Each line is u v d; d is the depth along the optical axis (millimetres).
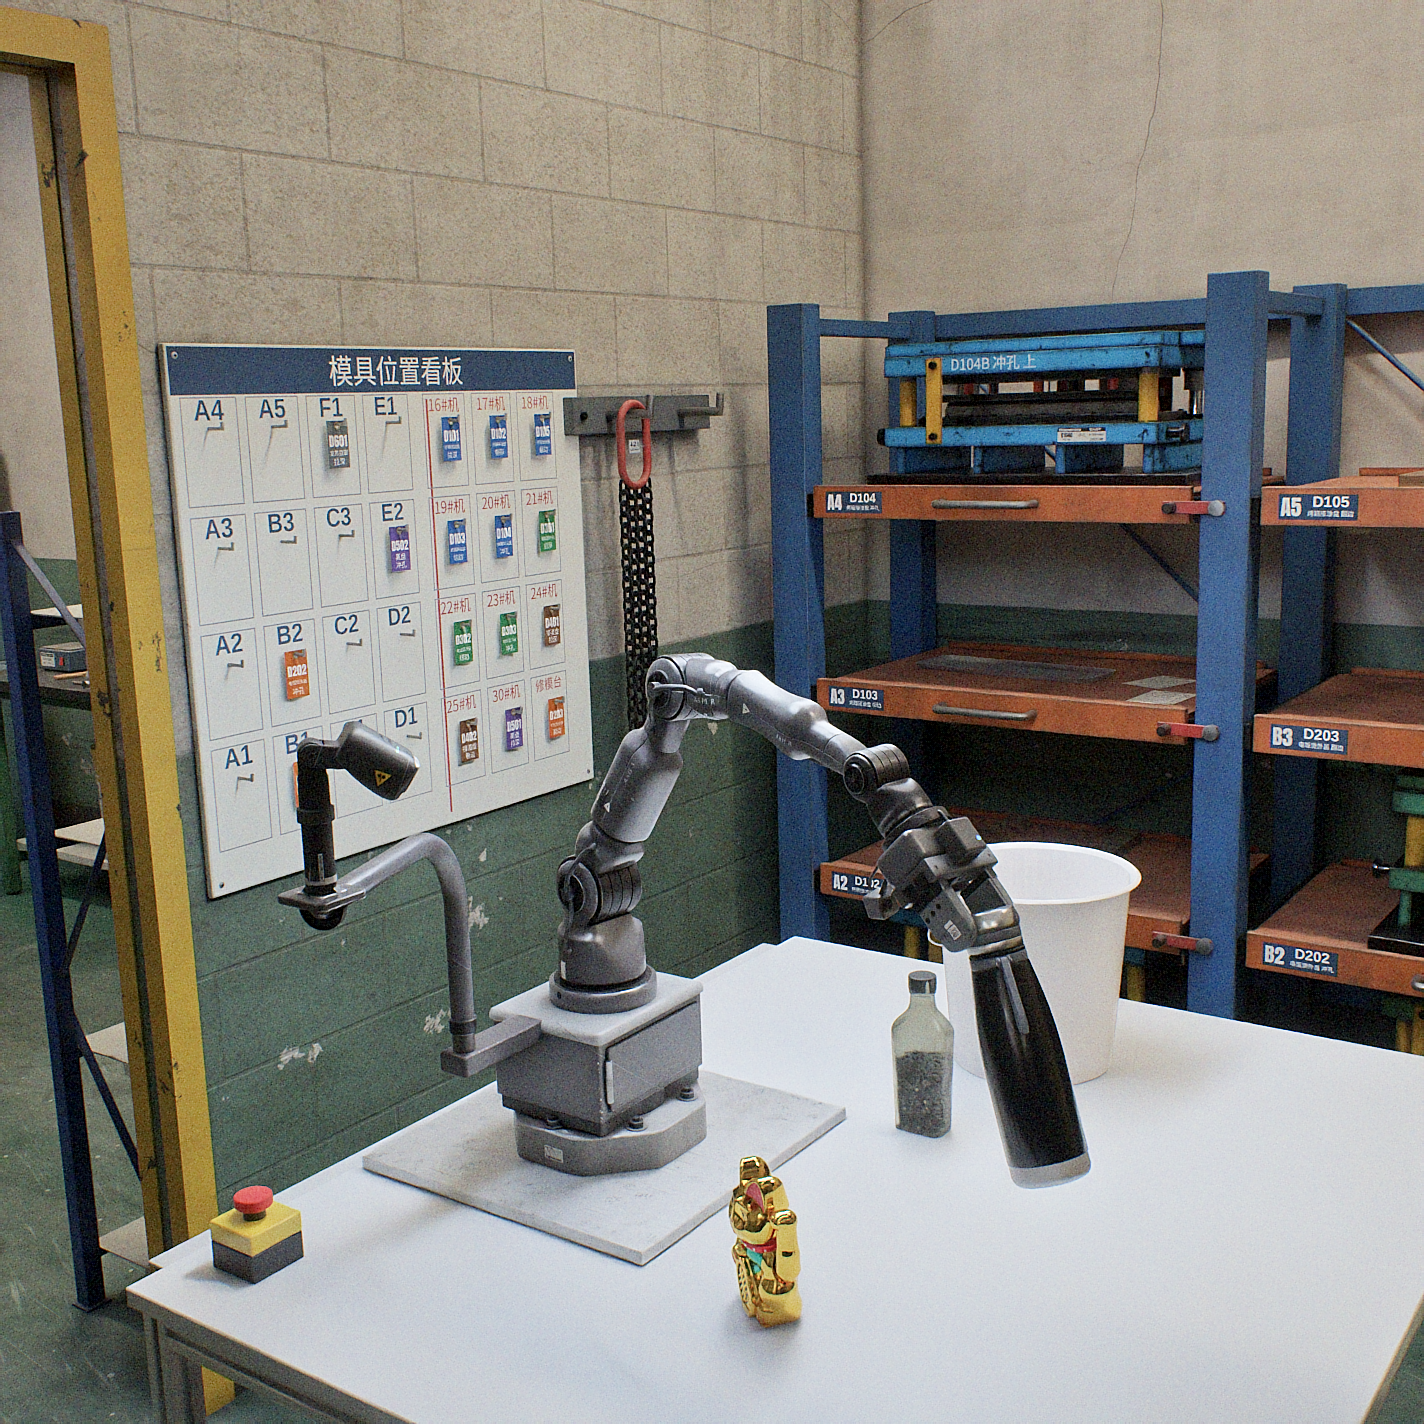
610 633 3653
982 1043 1438
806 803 3955
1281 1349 1516
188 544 2693
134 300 2590
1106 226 4009
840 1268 1682
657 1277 1676
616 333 3581
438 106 3091
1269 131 3750
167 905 2734
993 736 4429
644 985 1910
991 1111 2041
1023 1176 1415
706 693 1697
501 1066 1928
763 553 4134
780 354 3782
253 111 2746
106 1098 3113
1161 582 4081
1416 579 3729
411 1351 1557
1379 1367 1484
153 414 2637
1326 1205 1781
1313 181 3713
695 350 3825
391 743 1458
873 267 4400
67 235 2557
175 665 2712
